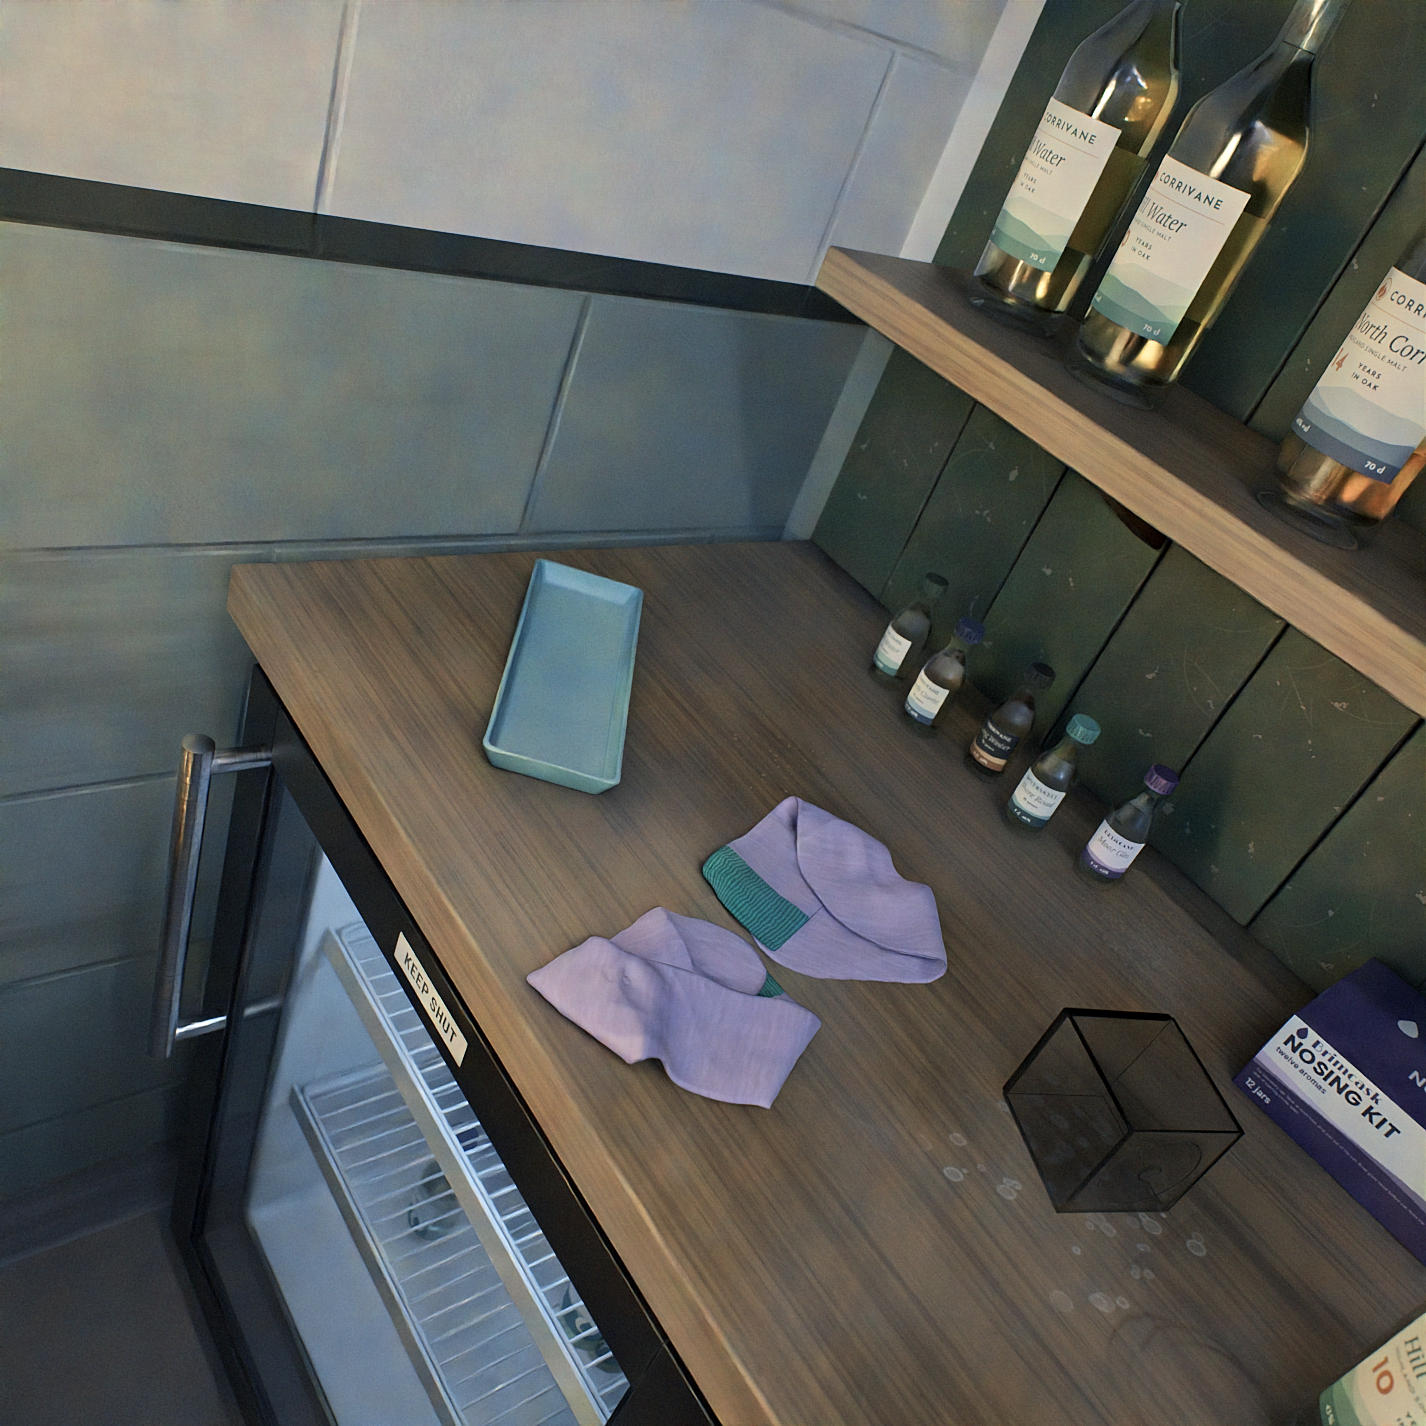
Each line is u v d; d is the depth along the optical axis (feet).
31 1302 4.244
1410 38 2.523
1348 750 2.813
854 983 2.429
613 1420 2.080
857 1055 2.278
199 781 2.758
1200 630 3.047
